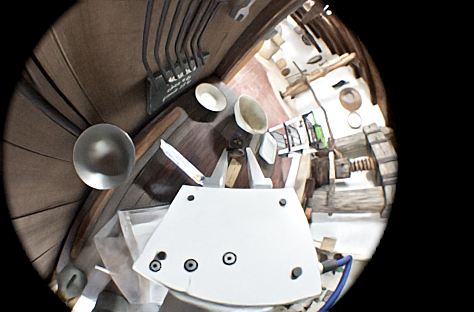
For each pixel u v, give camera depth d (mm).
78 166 93
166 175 279
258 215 65
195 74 273
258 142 443
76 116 78
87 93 74
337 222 886
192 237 60
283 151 1350
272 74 2903
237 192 89
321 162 1532
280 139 1751
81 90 64
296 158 2056
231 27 165
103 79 82
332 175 1212
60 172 87
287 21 1875
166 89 218
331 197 989
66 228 134
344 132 1427
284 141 1810
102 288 115
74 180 130
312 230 1268
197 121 341
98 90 86
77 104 70
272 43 2313
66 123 59
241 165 378
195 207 82
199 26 89
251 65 2328
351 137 1066
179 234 62
